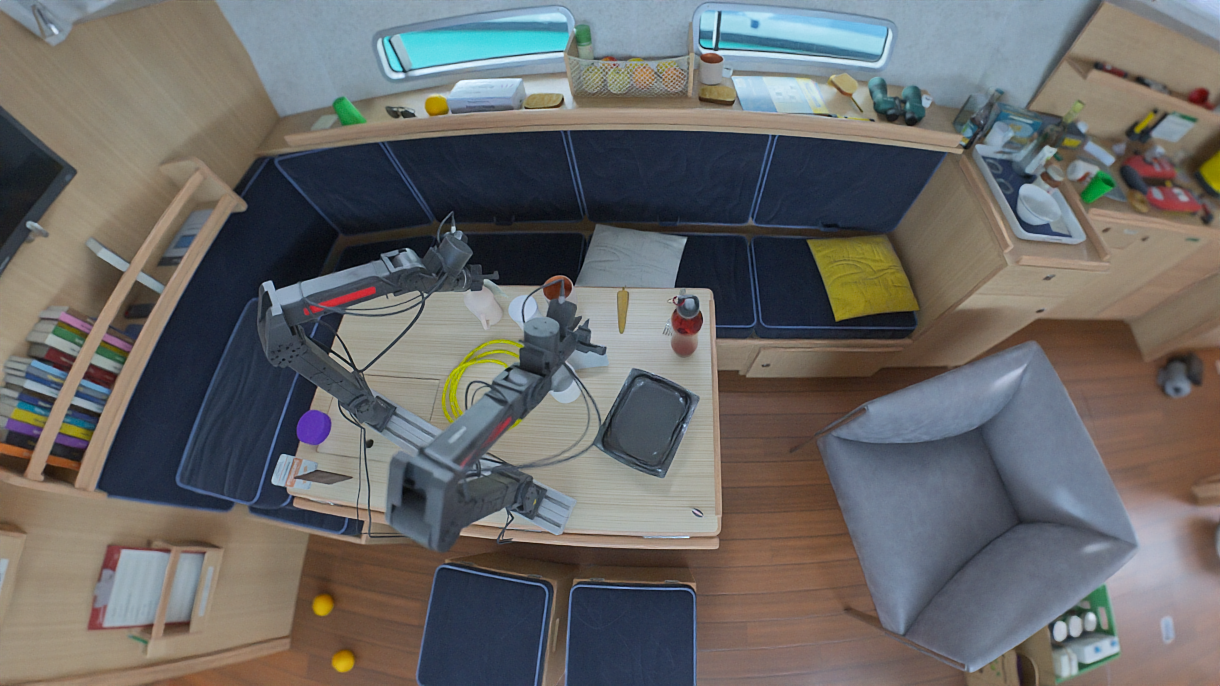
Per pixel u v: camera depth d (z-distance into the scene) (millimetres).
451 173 1301
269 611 1081
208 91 906
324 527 1011
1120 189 1162
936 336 1406
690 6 1138
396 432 849
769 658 1224
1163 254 1281
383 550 1348
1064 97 1219
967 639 724
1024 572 798
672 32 1195
